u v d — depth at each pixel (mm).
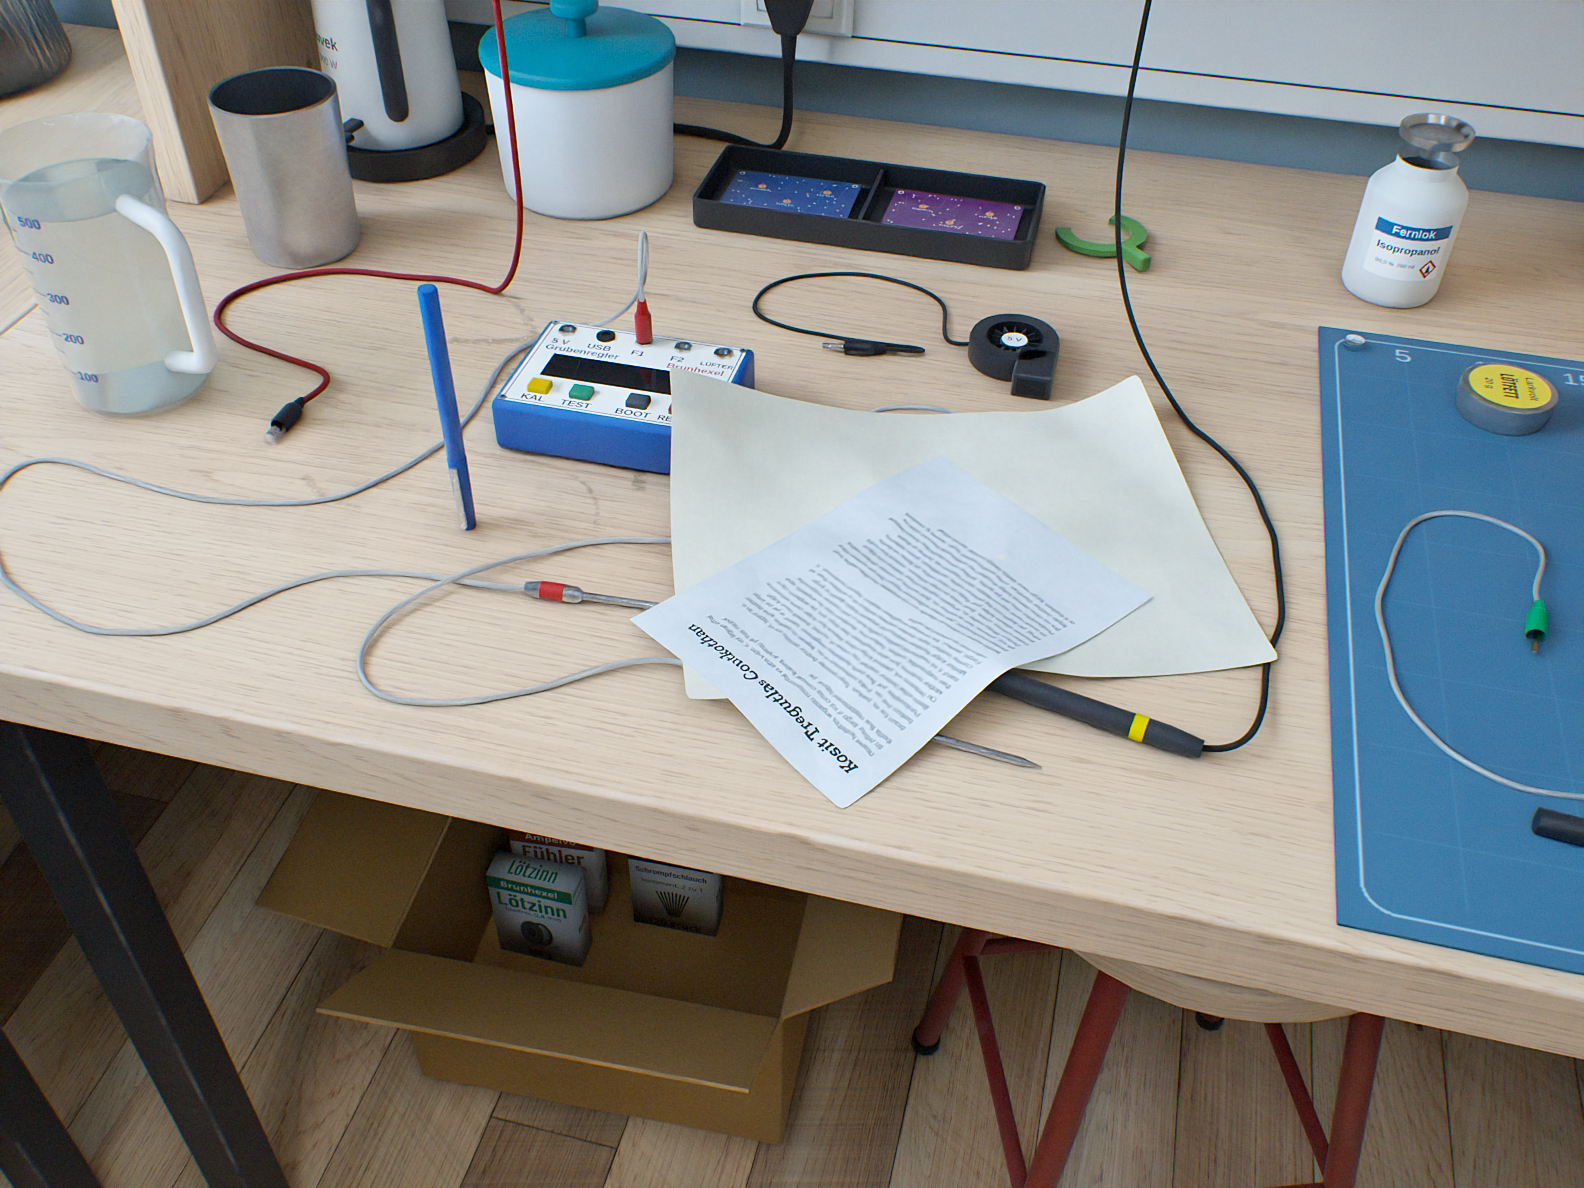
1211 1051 1380
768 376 863
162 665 676
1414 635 699
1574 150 1025
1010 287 944
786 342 891
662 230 995
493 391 847
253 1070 1352
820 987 1161
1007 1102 1137
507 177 1011
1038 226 1007
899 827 610
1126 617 708
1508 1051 1384
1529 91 955
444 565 731
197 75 986
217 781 1613
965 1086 1349
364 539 746
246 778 1616
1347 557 742
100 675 671
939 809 618
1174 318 918
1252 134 1073
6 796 866
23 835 891
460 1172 1282
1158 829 611
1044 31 1007
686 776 630
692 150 1089
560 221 1003
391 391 846
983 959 1453
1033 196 1015
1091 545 748
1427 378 866
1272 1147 1309
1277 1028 1188
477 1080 1334
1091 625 702
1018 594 716
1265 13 964
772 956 1445
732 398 785
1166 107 1076
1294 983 590
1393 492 783
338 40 995
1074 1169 1291
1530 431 821
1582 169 1032
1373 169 1068
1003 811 617
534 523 757
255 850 1542
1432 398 850
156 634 690
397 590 717
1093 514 767
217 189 1030
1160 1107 1336
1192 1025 1400
